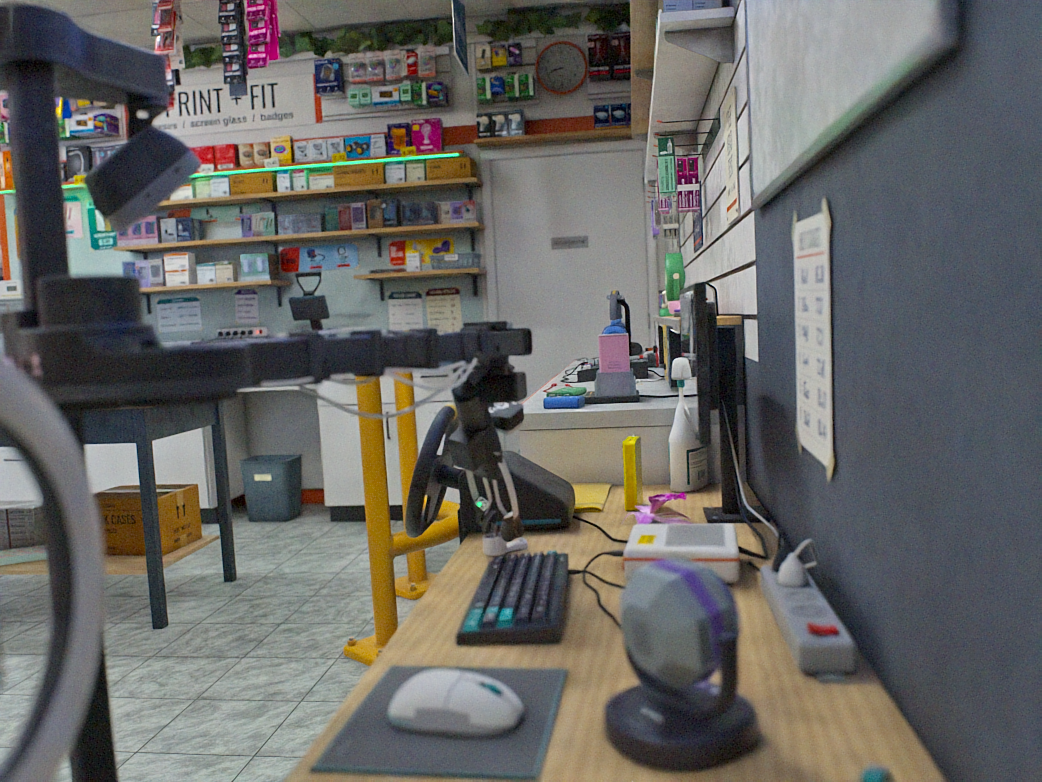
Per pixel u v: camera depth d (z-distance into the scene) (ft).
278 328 18.108
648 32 7.973
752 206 4.927
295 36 17.227
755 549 4.338
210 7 15.793
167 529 11.753
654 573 2.407
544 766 2.334
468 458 4.036
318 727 7.997
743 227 5.787
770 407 4.916
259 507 16.749
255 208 17.936
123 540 11.741
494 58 16.676
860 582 3.013
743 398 6.009
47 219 2.670
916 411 2.342
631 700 2.516
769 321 4.831
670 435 5.810
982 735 1.939
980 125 1.830
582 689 2.810
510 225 17.332
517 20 16.740
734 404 4.947
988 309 1.834
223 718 8.264
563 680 2.864
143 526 10.785
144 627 10.969
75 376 2.399
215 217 18.066
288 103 17.657
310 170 17.739
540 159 17.147
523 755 2.380
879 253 2.633
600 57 16.332
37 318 2.605
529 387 17.563
